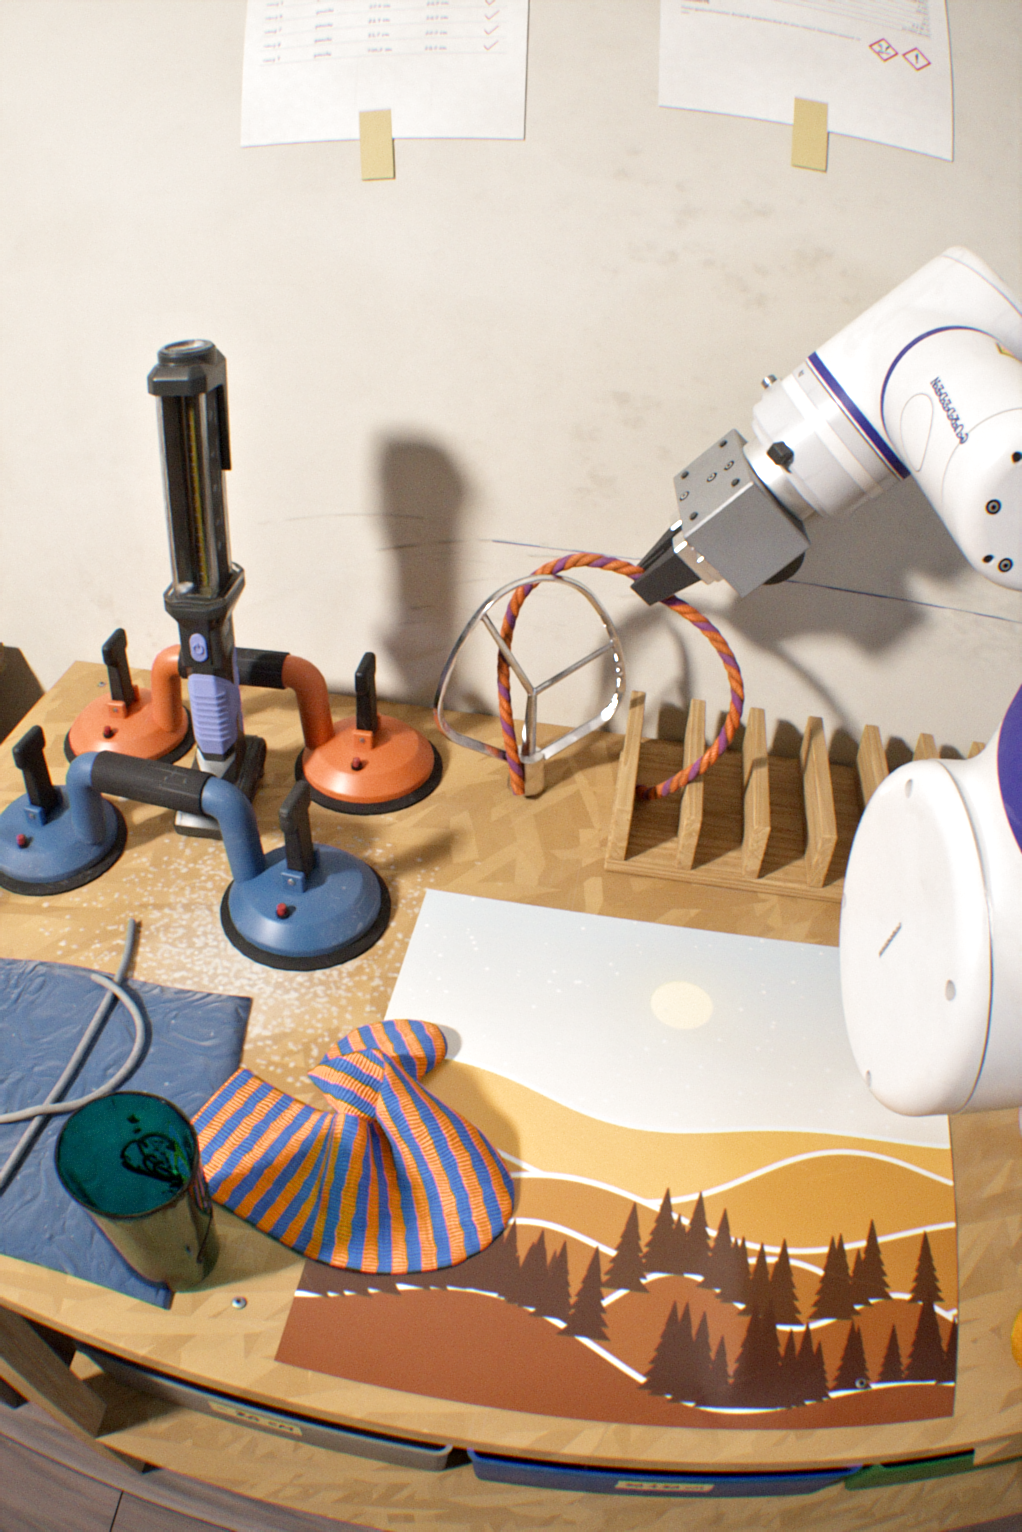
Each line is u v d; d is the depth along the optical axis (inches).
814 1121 22.76
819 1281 19.25
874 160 23.11
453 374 29.10
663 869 29.18
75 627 36.58
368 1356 17.69
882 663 31.98
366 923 26.81
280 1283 18.93
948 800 15.42
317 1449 35.74
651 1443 16.26
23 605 36.40
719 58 22.18
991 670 31.33
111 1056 23.13
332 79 24.10
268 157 25.82
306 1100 22.81
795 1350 17.87
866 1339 17.93
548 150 24.78
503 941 27.18
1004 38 19.07
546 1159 21.85
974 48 19.75
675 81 22.88
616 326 27.49
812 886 28.65
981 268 20.75
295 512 32.51
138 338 29.71
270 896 26.54
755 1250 19.97
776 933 27.85
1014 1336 16.94
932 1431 15.66
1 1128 20.96
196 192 26.66
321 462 31.37
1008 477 17.18
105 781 26.29
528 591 29.17
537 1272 19.53
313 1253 19.43
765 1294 19.06
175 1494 37.86
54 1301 17.64
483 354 28.60
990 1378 16.54
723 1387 17.25
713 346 27.32
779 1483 31.36
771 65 21.99
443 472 30.94
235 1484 33.44
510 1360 17.82
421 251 27.06
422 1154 20.70
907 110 21.83
